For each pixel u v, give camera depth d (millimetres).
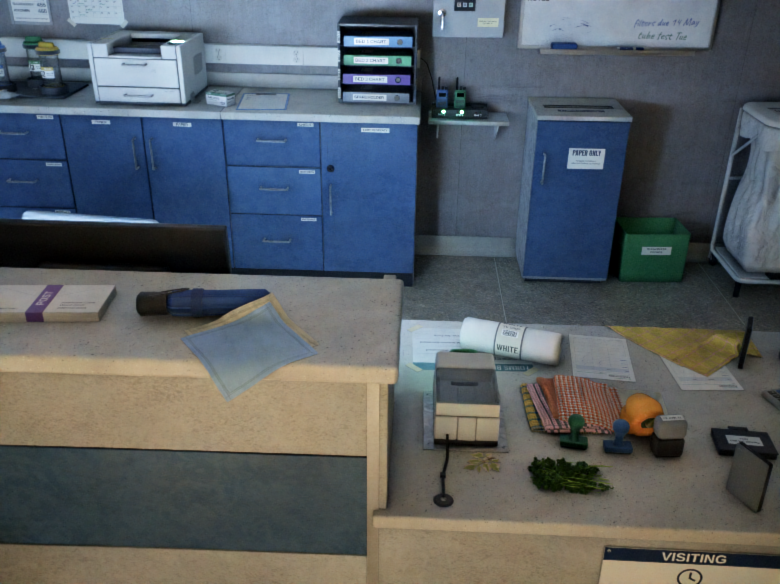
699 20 3851
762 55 3927
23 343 1341
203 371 1304
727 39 3900
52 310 1408
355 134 3645
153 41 3855
